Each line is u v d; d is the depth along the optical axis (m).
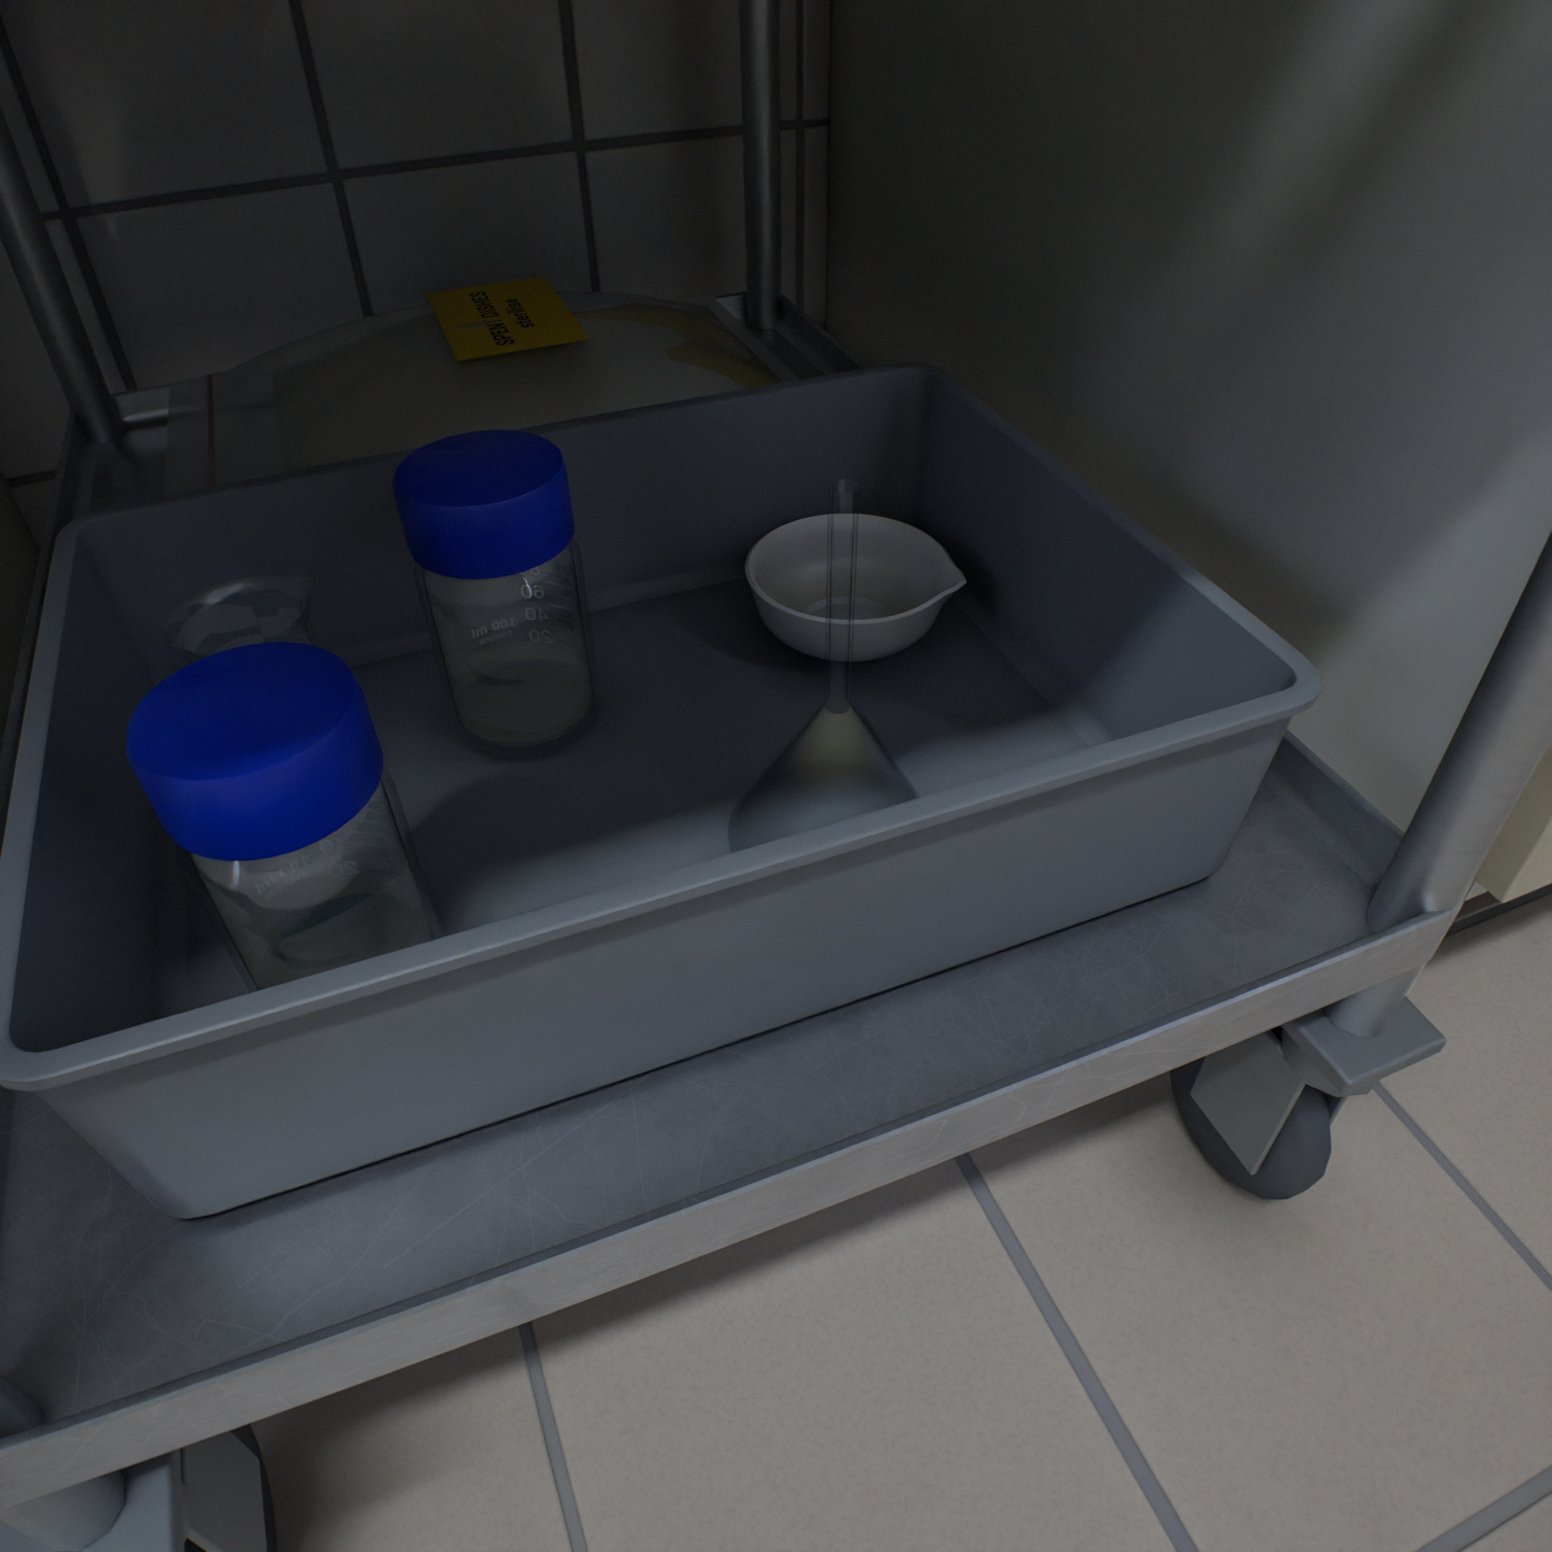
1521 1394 0.397
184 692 0.267
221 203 0.641
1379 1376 0.404
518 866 0.362
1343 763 0.463
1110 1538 0.367
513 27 0.643
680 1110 0.300
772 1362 0.411
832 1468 0.384
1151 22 0.451
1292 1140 0.411
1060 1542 0.366
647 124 0.704
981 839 0.291
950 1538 0.368
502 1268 0.249
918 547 0.454
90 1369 0.248
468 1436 0.392
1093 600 0.393
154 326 0.667
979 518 0.453
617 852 0.367
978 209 0.607
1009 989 0.329
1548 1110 0.485
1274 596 0.476
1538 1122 0.481
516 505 0.339
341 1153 0.275
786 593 0.460
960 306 0.652
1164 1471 0.382
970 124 0.592
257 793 0.249
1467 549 0.382
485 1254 0.270
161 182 0.623
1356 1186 0.460
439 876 0.359
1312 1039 0.368
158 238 0.639
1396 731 0.432
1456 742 0.299
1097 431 0.562
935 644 0.452
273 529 0.407
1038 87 0.531
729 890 0.264
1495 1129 0.479
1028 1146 0.477
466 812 0.381
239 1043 0.235
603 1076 0.297
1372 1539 0.364
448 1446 0.389
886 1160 0.282
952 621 0.464
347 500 0.411
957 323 0.660
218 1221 0.276
